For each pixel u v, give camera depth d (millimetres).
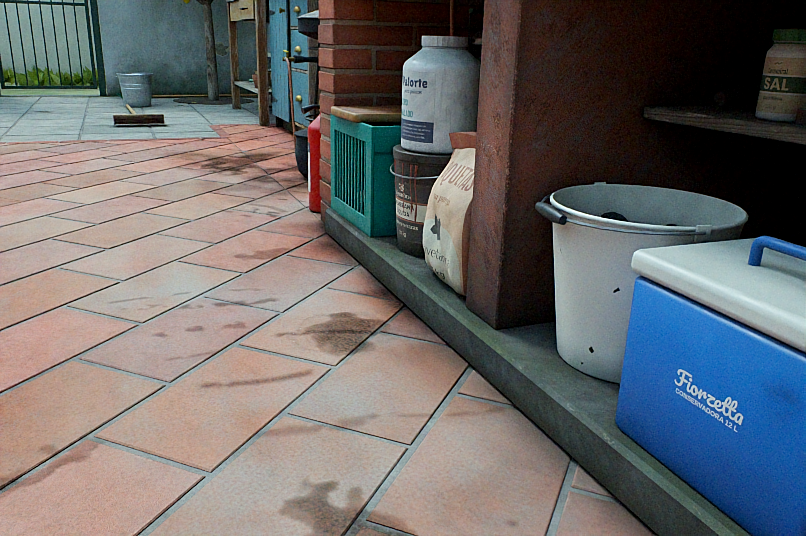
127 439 1028
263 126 4603
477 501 911
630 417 911
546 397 1051
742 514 748
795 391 673
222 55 6725
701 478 801
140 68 6485
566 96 1160
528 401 1102
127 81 5477
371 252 1746
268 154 3524
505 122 1151
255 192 2664
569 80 1153
